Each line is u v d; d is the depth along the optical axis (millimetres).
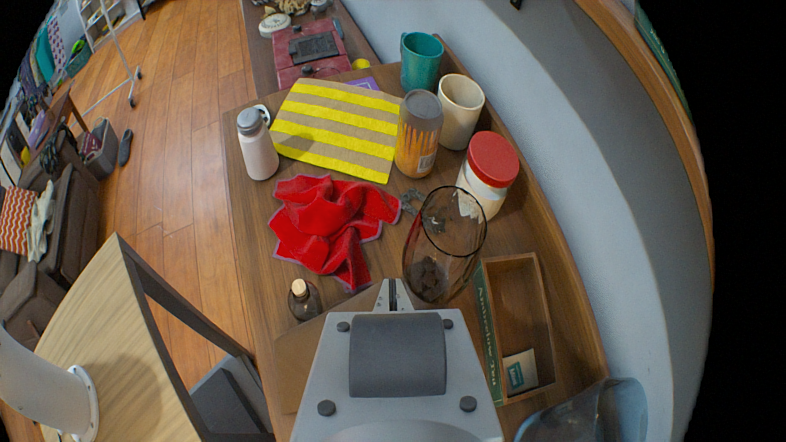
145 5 2454
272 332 447
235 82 1884
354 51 1012
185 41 2190
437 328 112
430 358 106
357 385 107
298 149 550
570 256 405
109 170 1670
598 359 354
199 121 1776
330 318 158
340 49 861
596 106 287
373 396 107
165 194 1597
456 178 525
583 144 341
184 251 1469
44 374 263
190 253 1464
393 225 497
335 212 460
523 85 429
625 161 265
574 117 341
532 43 364
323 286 468
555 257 434
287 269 479
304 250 470
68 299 439
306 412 103
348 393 110
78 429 325
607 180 311
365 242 489
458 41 562
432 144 452
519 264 436
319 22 927
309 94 597
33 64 825
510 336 425
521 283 452
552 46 324
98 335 416
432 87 572
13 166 1675
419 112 421
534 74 392
